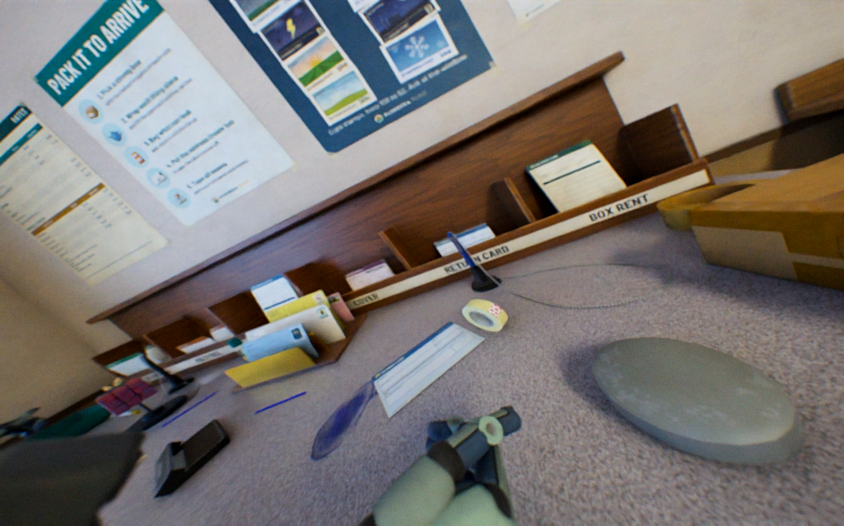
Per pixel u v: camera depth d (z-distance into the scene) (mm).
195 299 778
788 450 105
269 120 570
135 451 60
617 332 215
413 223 607
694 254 274
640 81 468
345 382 323
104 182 677
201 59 540
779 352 149
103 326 890
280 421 300
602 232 446
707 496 108
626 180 520
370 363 344
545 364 214
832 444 107
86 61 569
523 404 187
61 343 888
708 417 115
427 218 599
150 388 483
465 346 286
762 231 187
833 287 170
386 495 91
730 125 476
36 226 759
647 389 138
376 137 557
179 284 763
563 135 504
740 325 175
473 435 114
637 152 489
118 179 670
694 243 294
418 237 619
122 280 800
